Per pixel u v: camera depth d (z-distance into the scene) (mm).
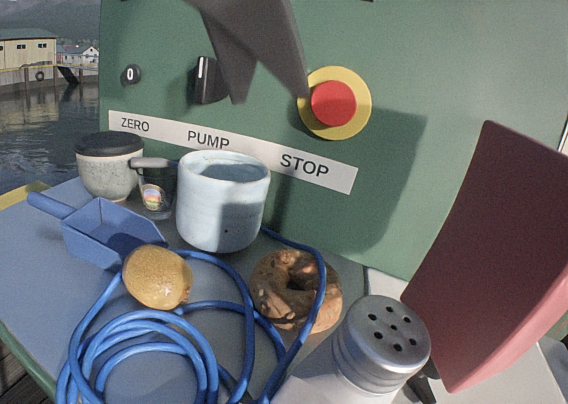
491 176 77
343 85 197
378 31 168
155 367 155
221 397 141
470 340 78
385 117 199
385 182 222
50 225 276
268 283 196
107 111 366
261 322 189
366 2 160
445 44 138
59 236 261
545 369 100
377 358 70
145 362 157
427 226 212
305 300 180
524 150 56
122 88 335
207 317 196
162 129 330
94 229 277
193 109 297
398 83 179
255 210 232
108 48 317
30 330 162
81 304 191
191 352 156
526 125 115
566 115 82
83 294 200
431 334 106
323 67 206
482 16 103
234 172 288
